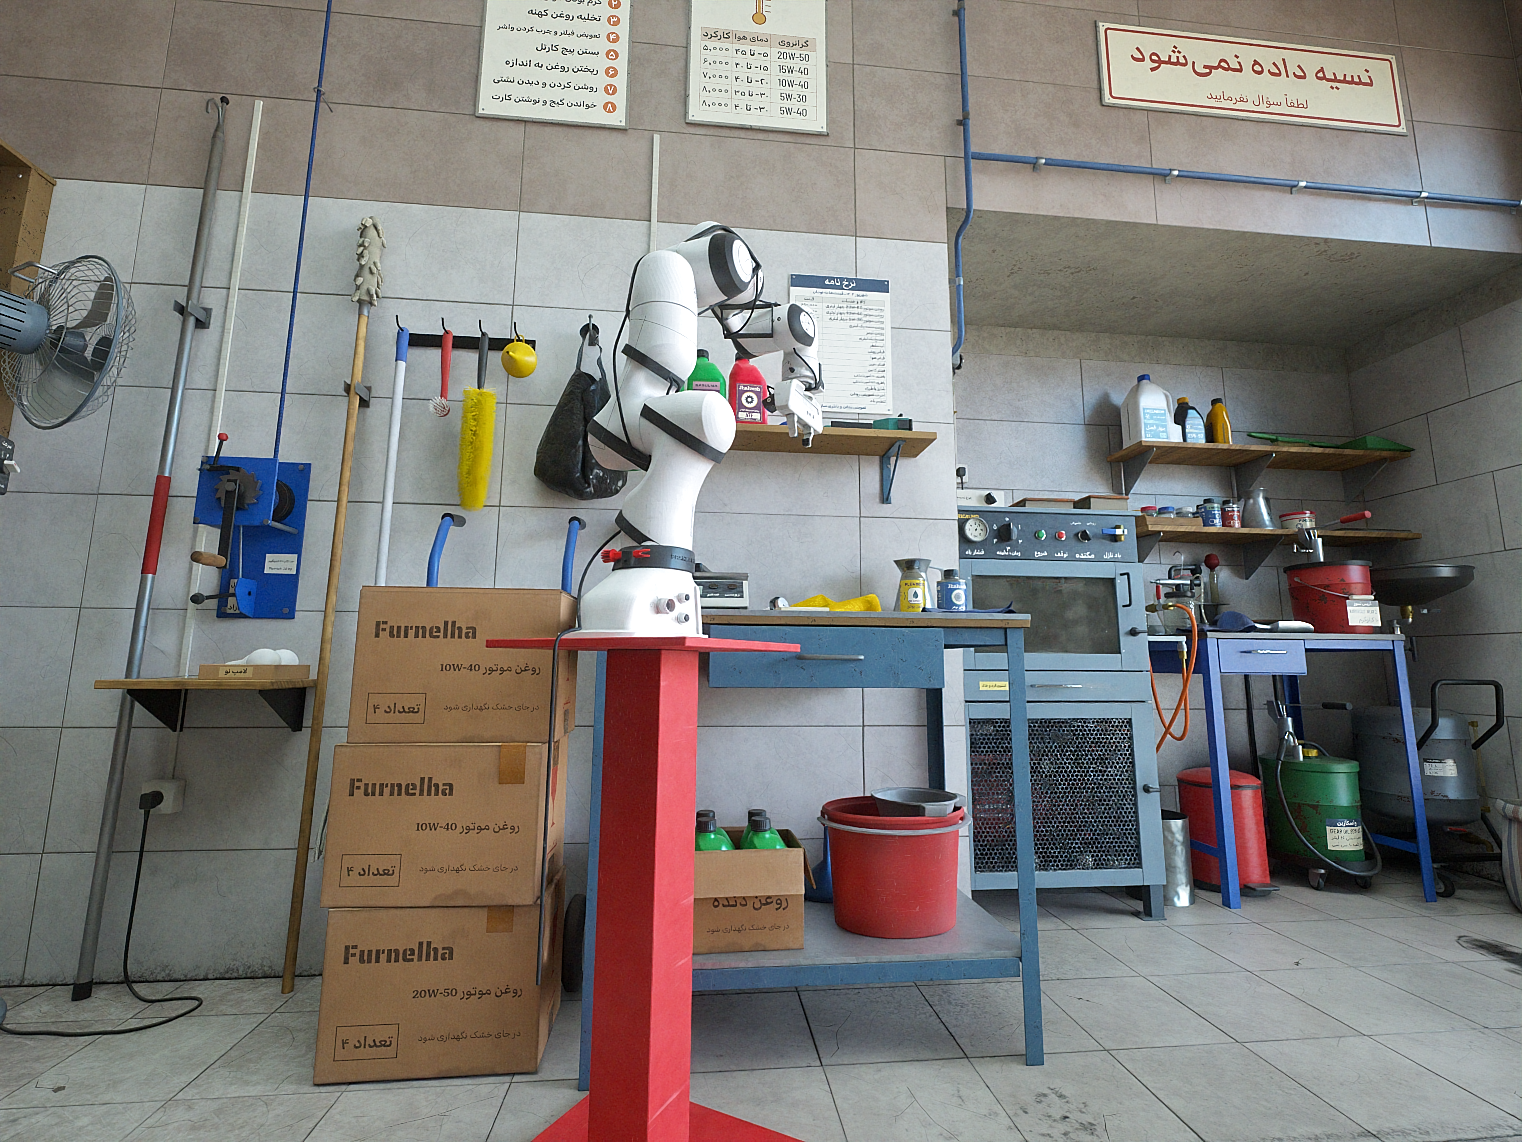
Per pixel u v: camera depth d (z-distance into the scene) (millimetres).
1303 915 2060
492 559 1803
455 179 1949
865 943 1339
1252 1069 1267
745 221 2026
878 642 1349
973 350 2816
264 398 1802
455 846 1264
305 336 1838
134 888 1548
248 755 1672
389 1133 1079
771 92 2090
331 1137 1068
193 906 1612
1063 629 2576
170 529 1730
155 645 1687
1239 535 2623
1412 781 2237
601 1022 929
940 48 2189
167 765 1643
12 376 1725
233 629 1711
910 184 2103
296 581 1737
